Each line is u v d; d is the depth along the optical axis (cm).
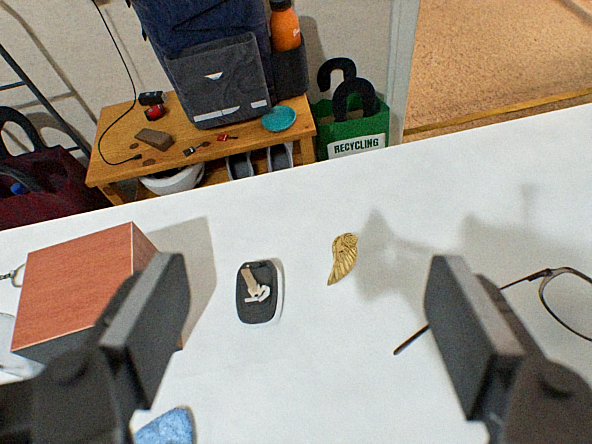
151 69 108.0
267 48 86.1
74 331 25.1
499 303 9.0
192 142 96.4
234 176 114.5
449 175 38.0
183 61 78.6
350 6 102.1
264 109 91.6
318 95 123.8
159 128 101.8
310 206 38.7
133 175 94.8
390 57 114.2
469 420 8.3
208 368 31.0
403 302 31.5
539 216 33.9
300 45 87.8
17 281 39.4
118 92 112.2
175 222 40.4
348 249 34.5
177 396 30.1
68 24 95.1
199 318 33.6
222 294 34.6
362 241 35.4
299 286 33.8
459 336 8.7
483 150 39.1
